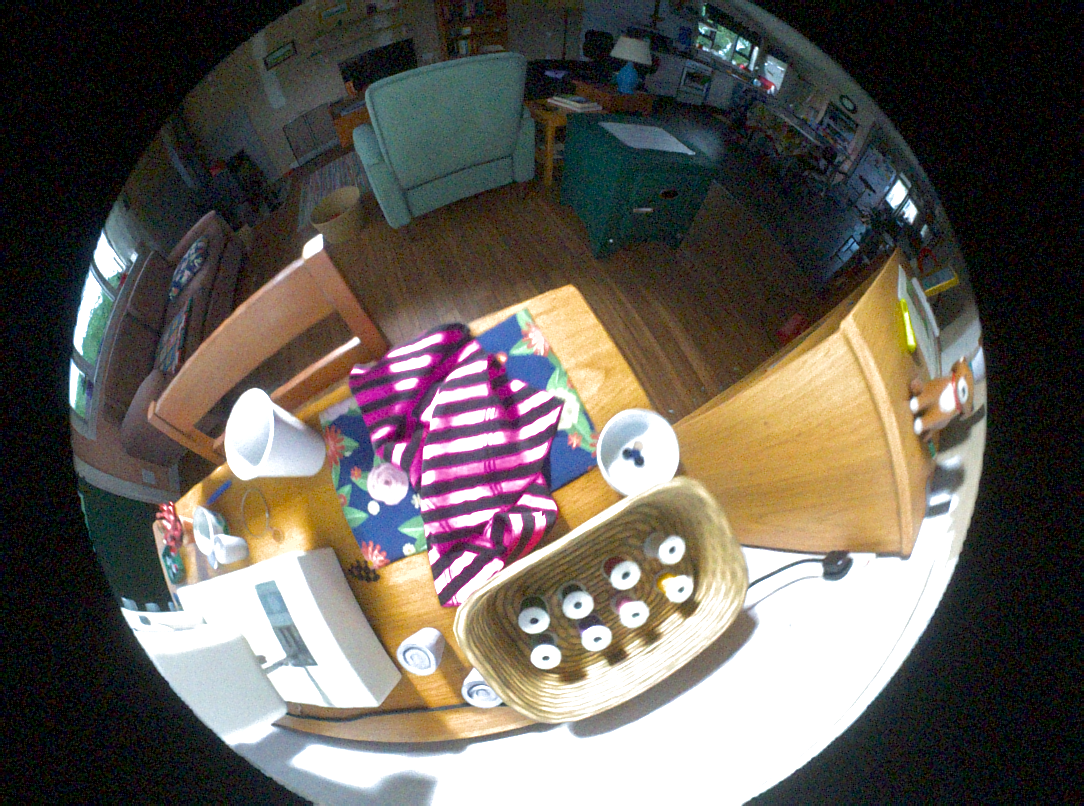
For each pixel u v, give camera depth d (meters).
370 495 0.300
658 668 0.186
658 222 1.106
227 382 0.268
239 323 0.232
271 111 1.073
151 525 0.548
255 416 0.245
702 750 0.089
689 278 1.298
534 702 0.182
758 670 0.154
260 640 0.159
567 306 0.370
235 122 0.826
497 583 0.207
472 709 0.219
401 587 0.270
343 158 1.814
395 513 0.295
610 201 0.978
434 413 0.298
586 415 0.328
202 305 0.887
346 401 0.333
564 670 0.236
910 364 0.138
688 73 1.800
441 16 0.892
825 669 0.080
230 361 0.253
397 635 0.250
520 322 0.362
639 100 1.180
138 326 0.565
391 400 0.308
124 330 0.430
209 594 0.165
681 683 0.211
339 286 0.283
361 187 1.584
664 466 0.300
